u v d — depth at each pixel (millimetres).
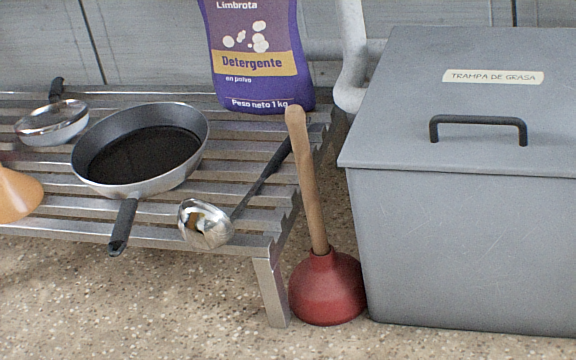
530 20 1639
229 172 1519
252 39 1552
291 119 1273
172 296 1554
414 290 1353
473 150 1207
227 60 1597
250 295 1524
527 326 1330
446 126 1261
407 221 1275
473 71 1361
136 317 1527
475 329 1365
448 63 1392
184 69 1950
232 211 1431
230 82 1618
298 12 1781
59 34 1992
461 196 1220
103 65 2010
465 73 1360
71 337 1513
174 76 1970
